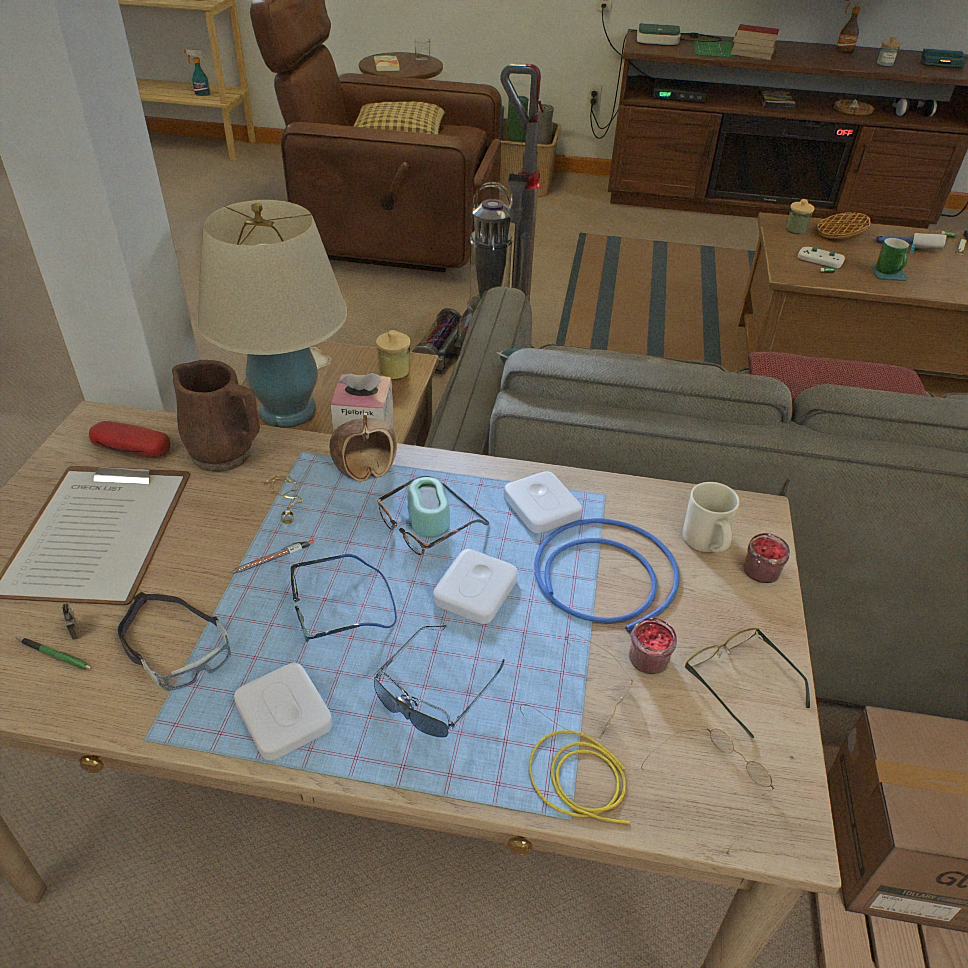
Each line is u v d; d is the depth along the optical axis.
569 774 1.121
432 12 4.285
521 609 1.332
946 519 1.605
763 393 1.609
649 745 1.158
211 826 1.825
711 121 3.968
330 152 3.378
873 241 3.046
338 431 1.513
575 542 1.436
